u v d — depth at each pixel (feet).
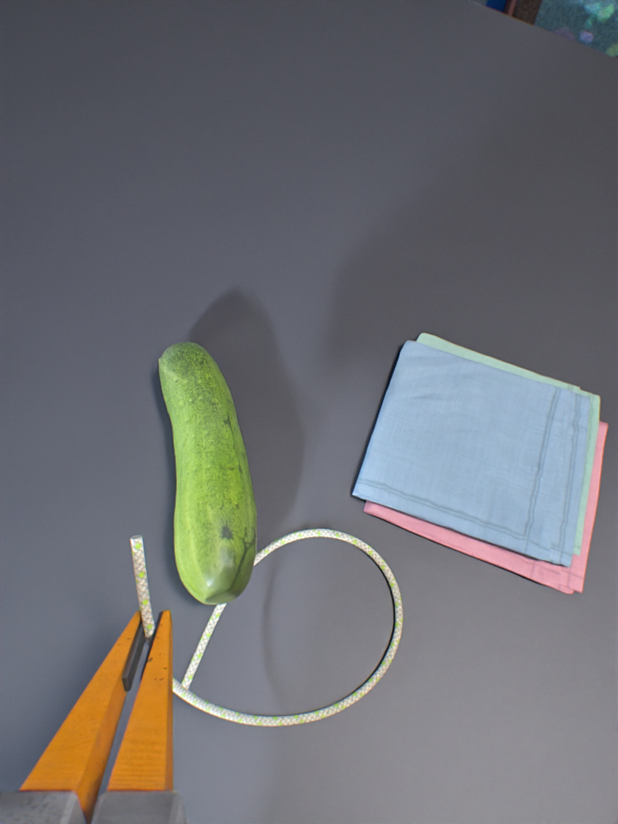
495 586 1.156
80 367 1.341
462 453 1.244
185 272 1.491
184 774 0.977
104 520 1.175
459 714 1.043
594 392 1.387
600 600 1.154
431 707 1.047
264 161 1.706
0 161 1.648
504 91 1.937
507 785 0.995
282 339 1.409
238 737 1.007
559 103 1.924
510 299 1.509
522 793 0.990
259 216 1.599
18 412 1.278
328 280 1.505
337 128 1.796
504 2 3.553
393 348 1.415
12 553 1.134
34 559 1.131
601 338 1.465
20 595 1.098
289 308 1.455
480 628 1.116
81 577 1.120
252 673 1.057
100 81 1.844
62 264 1.482
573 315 1.496
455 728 1.032
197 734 1.006
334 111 1.835
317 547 1.174
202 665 1.059
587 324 1.484
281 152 1.729
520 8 2.998
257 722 0.984
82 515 1.177
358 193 1.664
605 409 1.366
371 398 1.345
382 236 1.589
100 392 1.313
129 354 1.365
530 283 1.539
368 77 1.931
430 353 1.361
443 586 1.150
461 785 0.991
